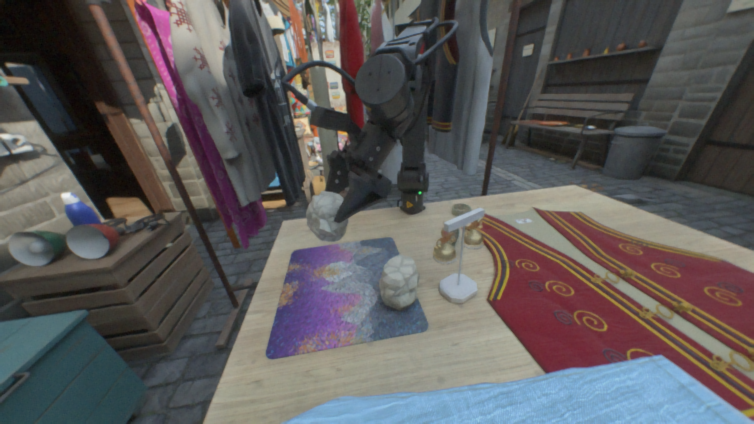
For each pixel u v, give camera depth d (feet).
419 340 1.090
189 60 2.028
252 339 1.150
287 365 1.028
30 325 2.385
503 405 0.843
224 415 0.880
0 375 1.944
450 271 1.482
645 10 8.589
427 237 1.835
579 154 9.759
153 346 3.590
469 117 2.881
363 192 1.126
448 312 1.214
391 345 1.077
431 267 1.526
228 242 6.575
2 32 13.987
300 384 0.956
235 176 2.624
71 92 15.244
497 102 3.366
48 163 3.594
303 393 0.927
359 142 1.134
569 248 1.599
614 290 1.254
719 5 6.851
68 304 3.061
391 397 0.886
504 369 0.957
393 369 0.984
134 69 5.801
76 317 2.440
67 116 19.404
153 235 3.594
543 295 1.252
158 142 2.952
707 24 7.107
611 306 1.170
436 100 2.847
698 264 1.376
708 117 7.299
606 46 9.913
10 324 2.414
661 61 8.164
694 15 7.326
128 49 5.624
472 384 0.912
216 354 3.682
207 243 3.666
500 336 1.082
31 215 3.329
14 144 3.200
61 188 3.715
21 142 3.251
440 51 2.618
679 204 6.846
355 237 1.902
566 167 10.264
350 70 2.234
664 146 8.354
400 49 1.019
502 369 0.958
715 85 7.095
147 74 5.880
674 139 8.086
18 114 3.329
